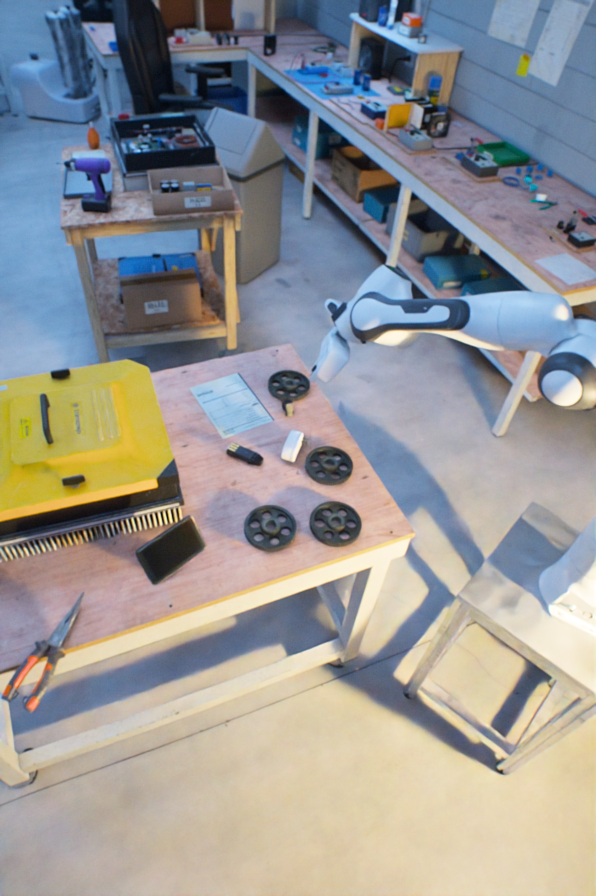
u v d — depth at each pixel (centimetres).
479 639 199.9
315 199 416.2
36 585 115.6
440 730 179.0
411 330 114.6
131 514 119.3
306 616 202.5
